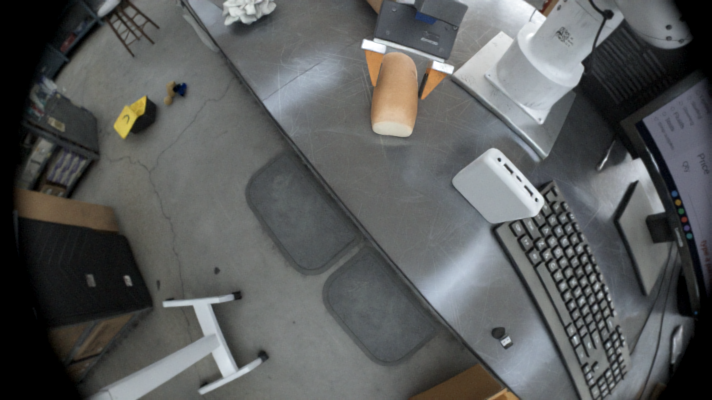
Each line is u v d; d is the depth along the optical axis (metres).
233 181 1.307
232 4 0.325
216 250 1.197
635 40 0.191
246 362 1.034
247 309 1.119
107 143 1.373
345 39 0.350
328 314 1.131
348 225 1.246
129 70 1.598
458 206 0.281
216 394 0.955
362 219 0.274
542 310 0.236
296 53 0.341
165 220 1.228
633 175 0.302
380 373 1.049
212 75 1.527
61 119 0.948
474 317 0.245
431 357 1.075
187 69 1.555
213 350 0.937
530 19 0.390
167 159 1.339
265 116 1.425
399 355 1.069
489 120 0.315
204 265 1.171
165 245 1.187
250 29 0.360
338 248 1.213
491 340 0.237
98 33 1.916
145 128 1.406
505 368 0.226
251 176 1.318
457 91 0.326
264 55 0.340
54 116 0.869
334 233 1.234
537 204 0.186
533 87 0.266
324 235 1.229
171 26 1.750
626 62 0.228
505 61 0.290
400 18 0.221
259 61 0.337
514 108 0.309
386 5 0.212
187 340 1.039
